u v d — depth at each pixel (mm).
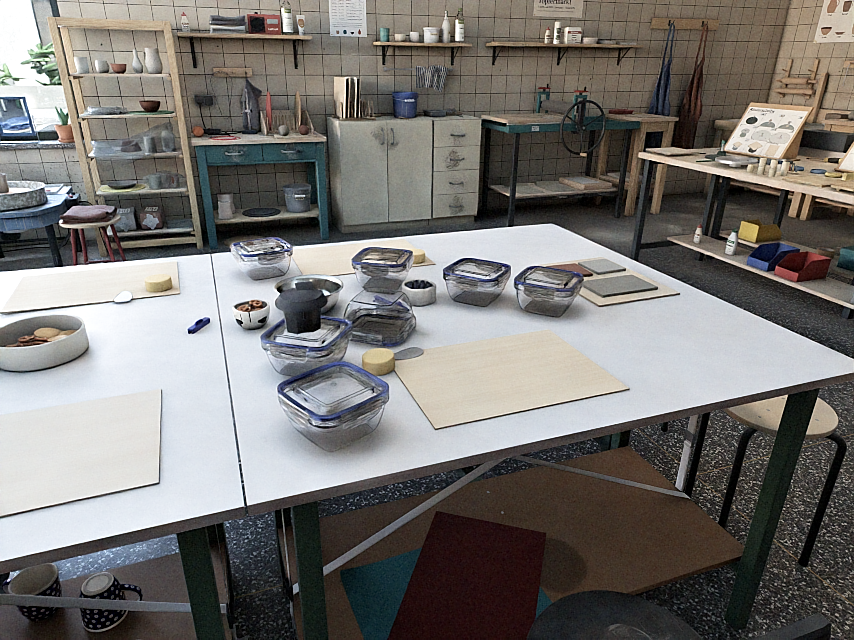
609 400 1113
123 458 935
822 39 5922
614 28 5629
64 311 1477
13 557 756
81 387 1141
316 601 1026
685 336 1375
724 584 1707
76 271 1736
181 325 1406
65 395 1114
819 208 6057
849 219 5644
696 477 2141
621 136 6099
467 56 5256
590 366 1227
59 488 870
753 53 6267
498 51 5332
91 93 4415
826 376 1207
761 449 2300
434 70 5102
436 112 5117
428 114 5161
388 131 4810
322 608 1037
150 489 875
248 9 4553
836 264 3749
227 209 4647
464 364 1230
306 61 4826
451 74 5266
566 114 4930
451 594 1397
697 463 1957
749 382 1181
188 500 853
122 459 932
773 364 1252
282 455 951
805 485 2109
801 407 1298
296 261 1842
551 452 2267
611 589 1417
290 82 4844
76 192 4622
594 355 1282
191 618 1335
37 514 826
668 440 2347
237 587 1681
